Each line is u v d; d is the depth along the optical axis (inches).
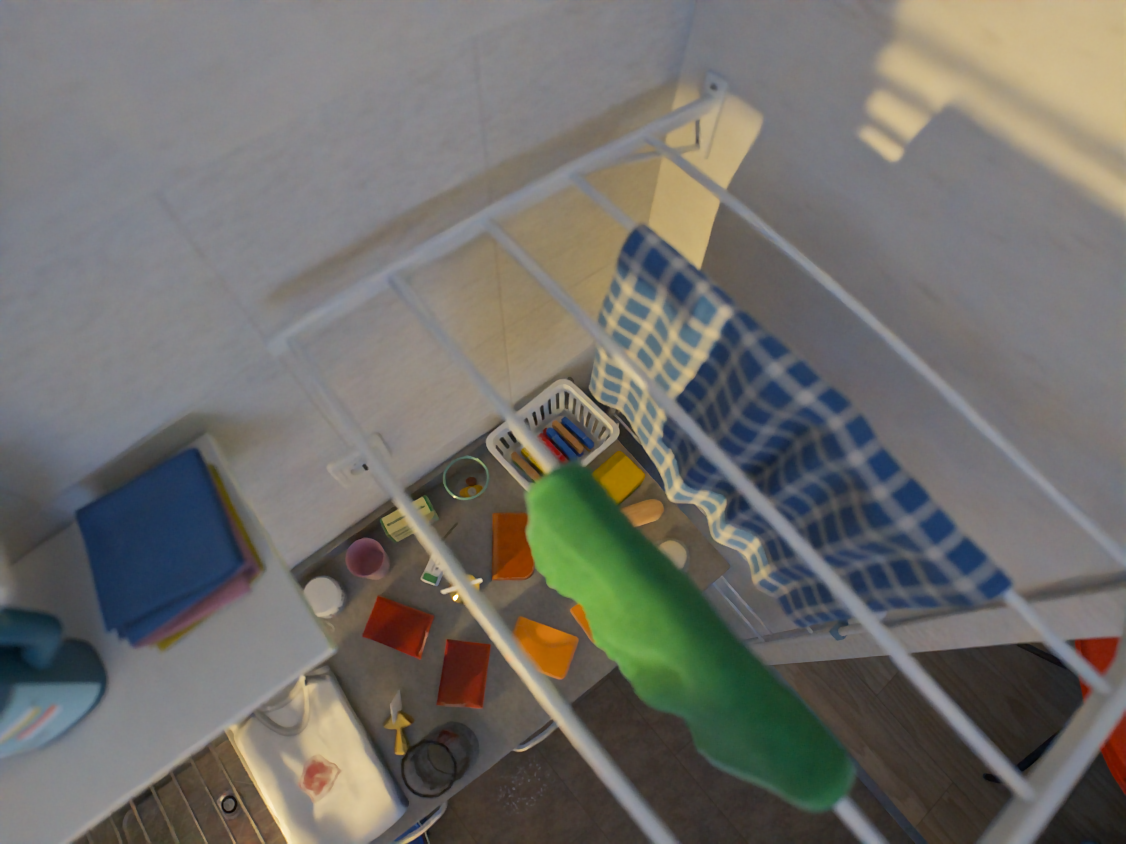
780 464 19.92
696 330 18.82
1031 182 14.49
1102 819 59.27
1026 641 23.93
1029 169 14.35
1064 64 12.52
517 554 36.69
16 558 18.73
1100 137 12.76
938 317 19.56
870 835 11.80
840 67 16.98
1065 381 16.82
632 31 19.05
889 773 61.55
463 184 20.05
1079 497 18.57
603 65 19.56
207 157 13.31
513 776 62.06
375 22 13.39
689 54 21.50
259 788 31.16
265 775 30.63
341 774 31.00
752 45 19.02
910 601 17.00
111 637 17.67
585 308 34.17
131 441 18.60
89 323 14.41
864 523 16.56
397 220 19.37
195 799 44.97
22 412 14.89
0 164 10.53
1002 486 21.20
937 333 19.98
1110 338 15.04
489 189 21.15
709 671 13.20
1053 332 16.30
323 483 29.82
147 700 16.90
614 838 59.36
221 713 16.83
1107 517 18.08
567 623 35.39
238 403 20.98
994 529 22.73
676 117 21.16
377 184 17.60
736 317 17.33
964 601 14.87
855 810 12.05
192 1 10.60
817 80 17.91
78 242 12.67
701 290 17.74
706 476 23.94
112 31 10.14
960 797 60.30
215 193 14.20
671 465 26.57
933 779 61.15
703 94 21.99
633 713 64.90
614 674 66.71
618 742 63.59
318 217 17.09
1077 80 12.50
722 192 19.62
